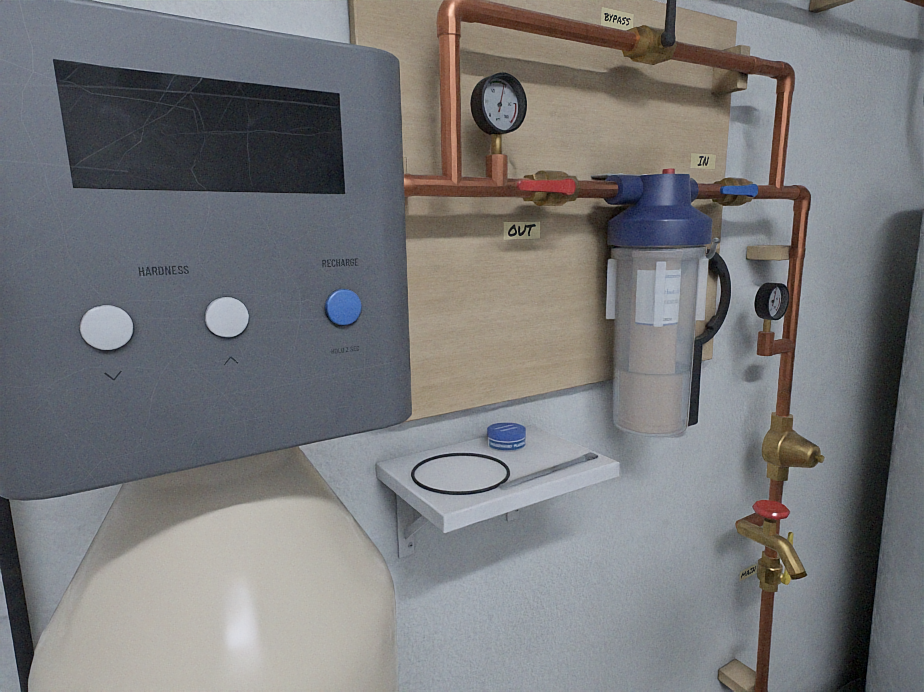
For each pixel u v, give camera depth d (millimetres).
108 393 275
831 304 1270
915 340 1167
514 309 802
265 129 293
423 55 677
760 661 1185
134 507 357
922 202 1408
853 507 1468
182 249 282
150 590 336
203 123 278
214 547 346
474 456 759
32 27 242
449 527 611
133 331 276
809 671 1472
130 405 281
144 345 280
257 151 292
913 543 1171
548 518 924
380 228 333
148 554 343
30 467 266
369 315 337
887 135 1278
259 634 339
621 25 823
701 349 997
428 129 694
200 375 295
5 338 255
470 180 660
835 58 1135
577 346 874
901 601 1209
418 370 737
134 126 264
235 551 348
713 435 1121
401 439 761
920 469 1148
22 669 550
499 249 774
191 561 341
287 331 314
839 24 1124
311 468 417
